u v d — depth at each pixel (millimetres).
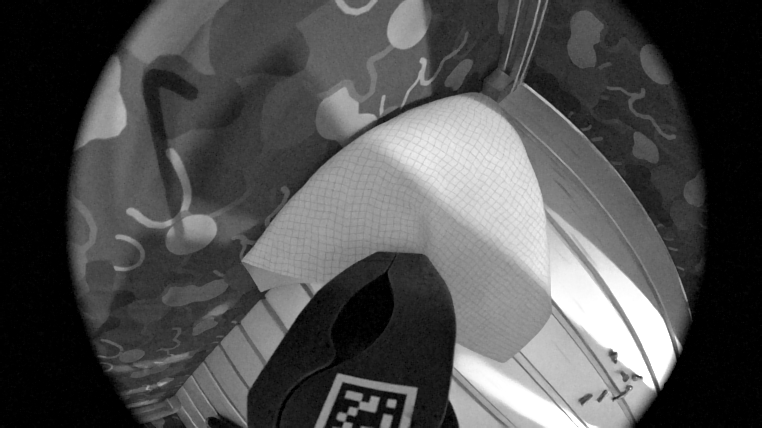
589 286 216
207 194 121
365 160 159
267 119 117
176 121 78
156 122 69
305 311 97
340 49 113
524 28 172
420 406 59
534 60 224
